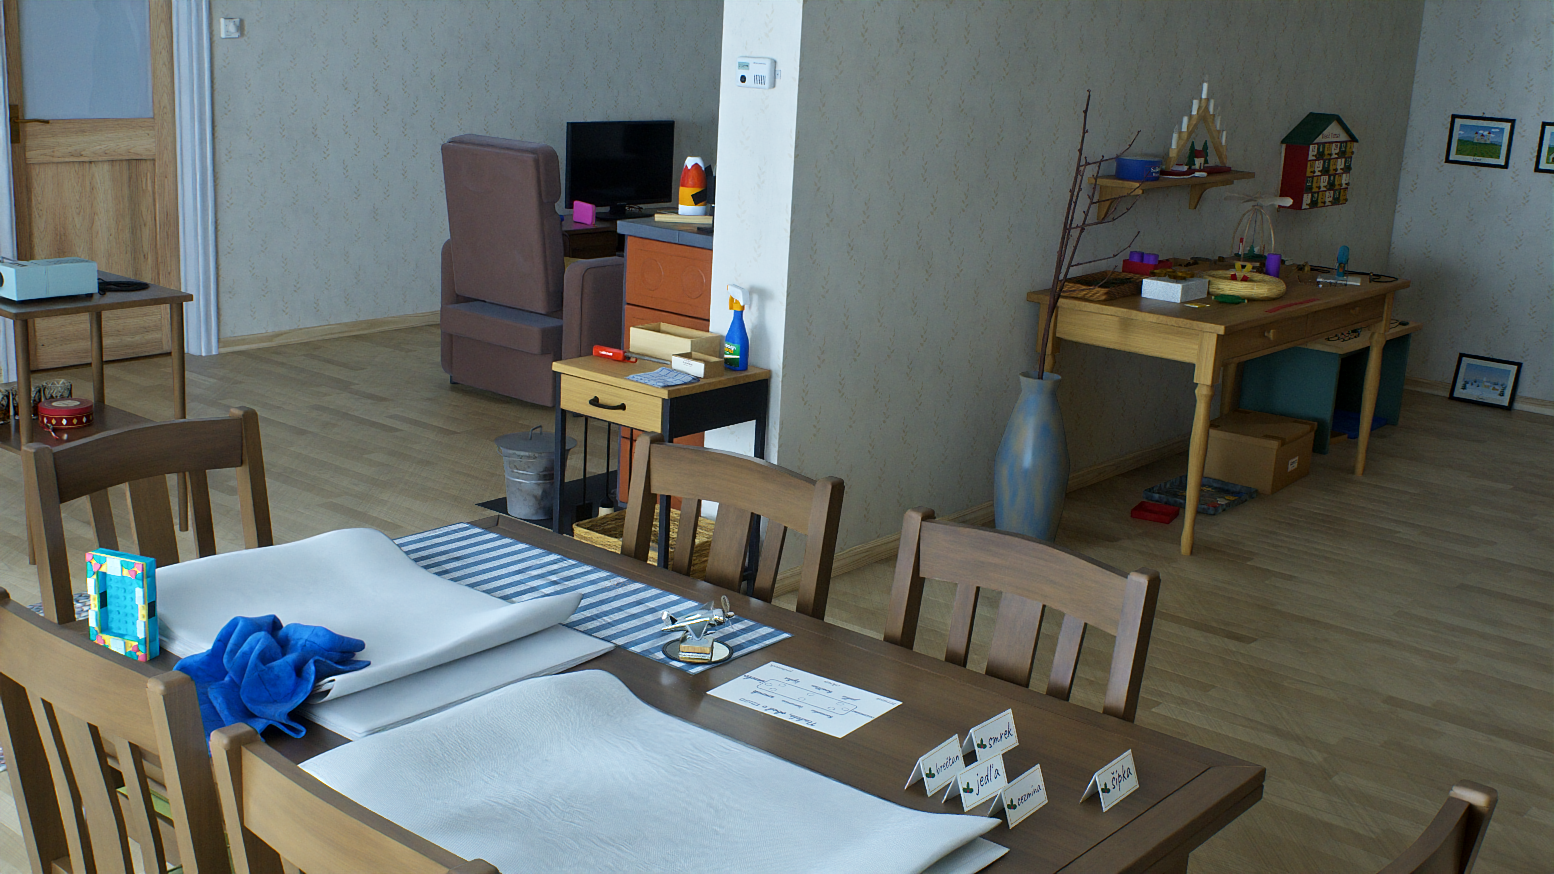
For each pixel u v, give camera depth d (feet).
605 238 28.411
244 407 9.521
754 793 6.360
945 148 16.858
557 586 8.592
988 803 6.508
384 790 6.163
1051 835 6.282
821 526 8.728
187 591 7.767
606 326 22.251
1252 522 19.369
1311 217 24.299
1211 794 6.690
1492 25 25.505
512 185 21.783
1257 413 21.762
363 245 26.623
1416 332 26.936
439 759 6.396
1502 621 16.534
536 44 28.538
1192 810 6.545
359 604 7.967
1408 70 26.079
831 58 15.196
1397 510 20.191
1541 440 24.162
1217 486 20.719
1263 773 6.961
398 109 26.625
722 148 15.562
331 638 7.099
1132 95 19.566
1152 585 7.541
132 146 23.654
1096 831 6.333
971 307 17.806
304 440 20.561
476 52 27.591
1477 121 25.832
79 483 8.757
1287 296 19.260
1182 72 20.399
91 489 8.829
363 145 26.251
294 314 25.889
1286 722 13.836
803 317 15.627
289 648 7.065
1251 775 6.881
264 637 6.926
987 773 6.560
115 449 8.916
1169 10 19.846
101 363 17.543
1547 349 25.743
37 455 8.515
